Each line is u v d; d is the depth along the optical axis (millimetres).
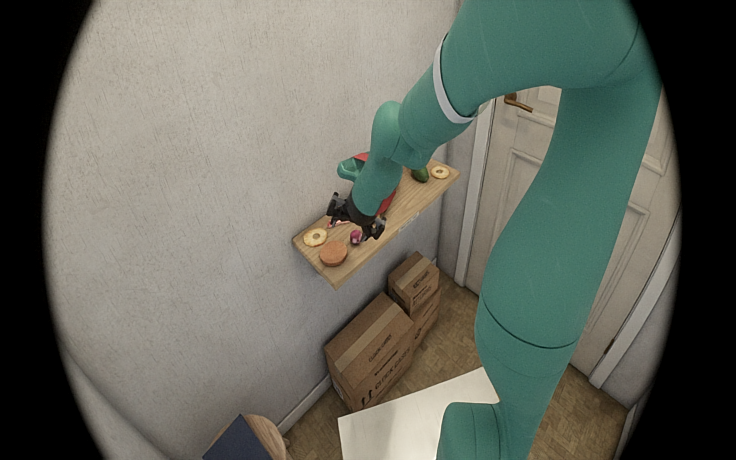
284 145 804
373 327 1297
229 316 866
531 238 207
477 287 1697
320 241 910
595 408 1200
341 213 666
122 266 598
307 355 1225
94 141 486
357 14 822
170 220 649
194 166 650
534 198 216
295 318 1088
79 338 560
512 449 304
